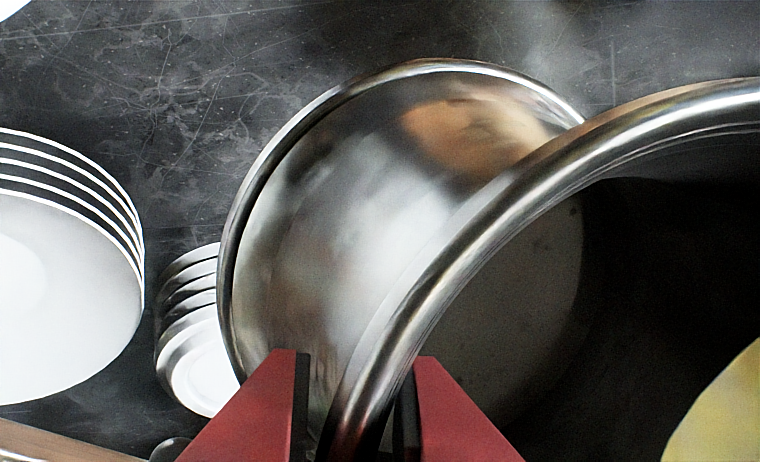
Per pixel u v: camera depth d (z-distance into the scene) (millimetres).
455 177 303
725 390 69
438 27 735
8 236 743
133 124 758
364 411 233
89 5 707
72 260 752
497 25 738
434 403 243
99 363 793
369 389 232
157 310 828
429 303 232
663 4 739
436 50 744
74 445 646
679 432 70
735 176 281
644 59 761
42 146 736
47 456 636
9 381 800
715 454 66
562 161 233
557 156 234
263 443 224
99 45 723
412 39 738
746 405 66
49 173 721
